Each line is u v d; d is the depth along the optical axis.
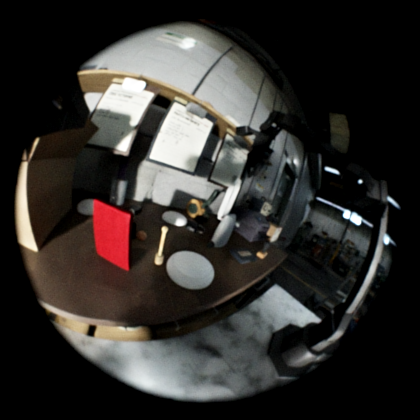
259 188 1.294
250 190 1.212
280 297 0.305
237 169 0.616
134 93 0.210
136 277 0.186
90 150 0.356
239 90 0.646
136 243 0.289
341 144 0.653
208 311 0.614
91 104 0.209
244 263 0.396
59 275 0.056
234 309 0.747
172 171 0.702
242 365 0.068
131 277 0.179
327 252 3.538
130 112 0.246
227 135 0.496
